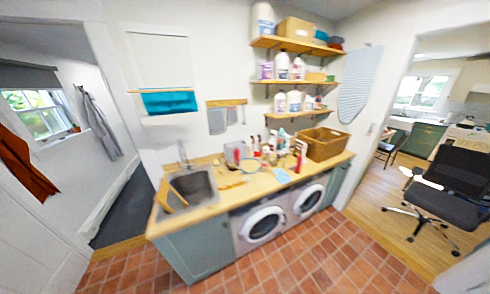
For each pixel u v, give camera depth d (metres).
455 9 0.628
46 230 0.857
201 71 0.943
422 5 0.745
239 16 0.905
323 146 1.080
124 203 1.811
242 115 1.236
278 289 0.992
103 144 1.913
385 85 1.013
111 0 0.617
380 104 1.070
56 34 0.910
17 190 0.766
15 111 0.953
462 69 2.131
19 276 0.656
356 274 1.048
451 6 0.646
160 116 0.939
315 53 1.228
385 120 1.112
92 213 1.444
